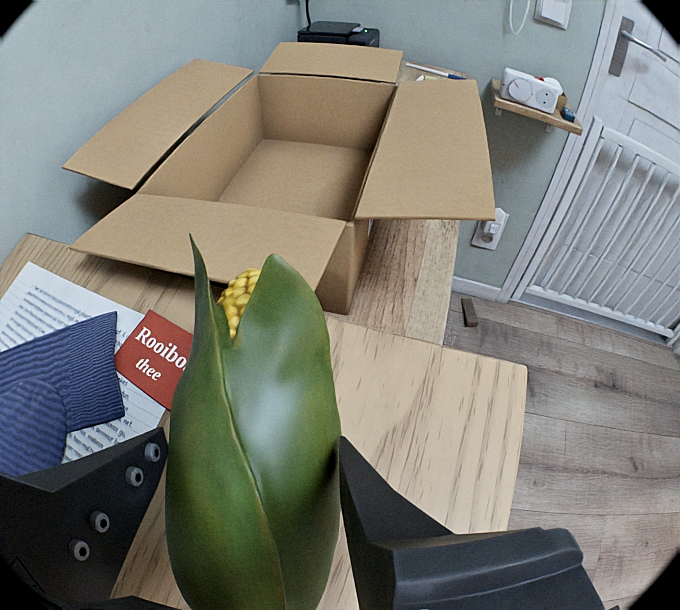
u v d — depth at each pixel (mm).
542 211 996
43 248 269
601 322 1295
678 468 889
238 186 458
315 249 231
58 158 302
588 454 990
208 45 478
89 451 173
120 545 81
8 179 244
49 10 194
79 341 211
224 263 214
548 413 1090
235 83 408
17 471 152
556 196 939
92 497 75
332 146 512
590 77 635
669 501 820
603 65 592
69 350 207
